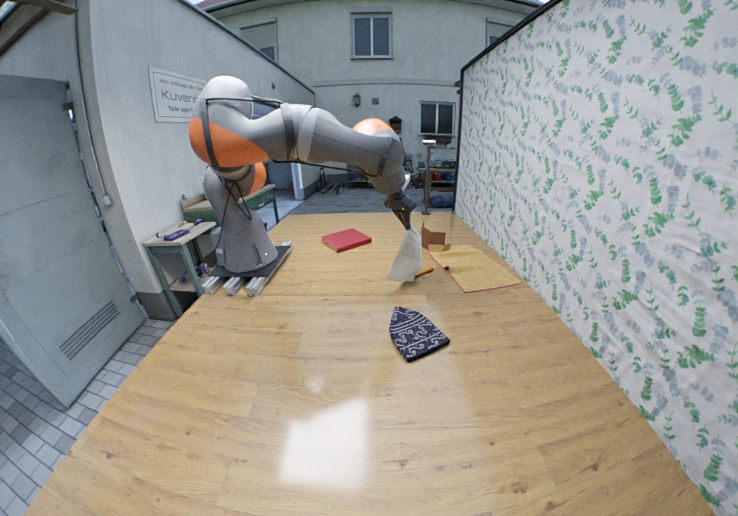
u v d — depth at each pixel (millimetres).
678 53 218
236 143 417
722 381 181
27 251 646
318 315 705
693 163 247
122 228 1232
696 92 210
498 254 1078
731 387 164
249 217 820
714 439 163
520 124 817
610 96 403
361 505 268
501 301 749
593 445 300
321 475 309
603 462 267
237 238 823
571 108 542
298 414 414
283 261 1035
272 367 519
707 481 145
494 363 523
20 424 502
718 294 212
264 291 816
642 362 350
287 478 299
